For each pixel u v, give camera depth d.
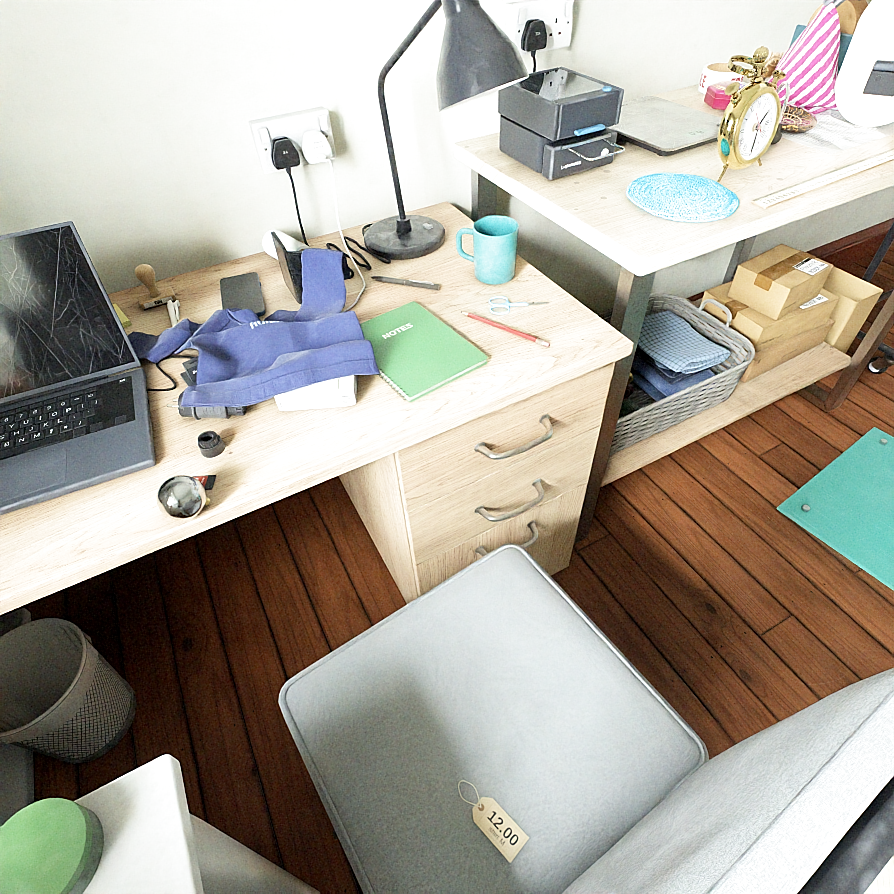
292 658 1.325
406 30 1.044
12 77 0.835
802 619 1.338
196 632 1.381
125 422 0.797
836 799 0.334
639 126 1.157
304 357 0.811
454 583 0.931
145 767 0.495
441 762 0.740
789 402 1.844
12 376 0.817
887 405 1.815
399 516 1.004
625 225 0.915
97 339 0.839
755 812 0.349
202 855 0.543
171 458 0.766
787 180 1.006
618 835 0.690
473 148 1.177
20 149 0.891
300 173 1.116
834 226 2.188
